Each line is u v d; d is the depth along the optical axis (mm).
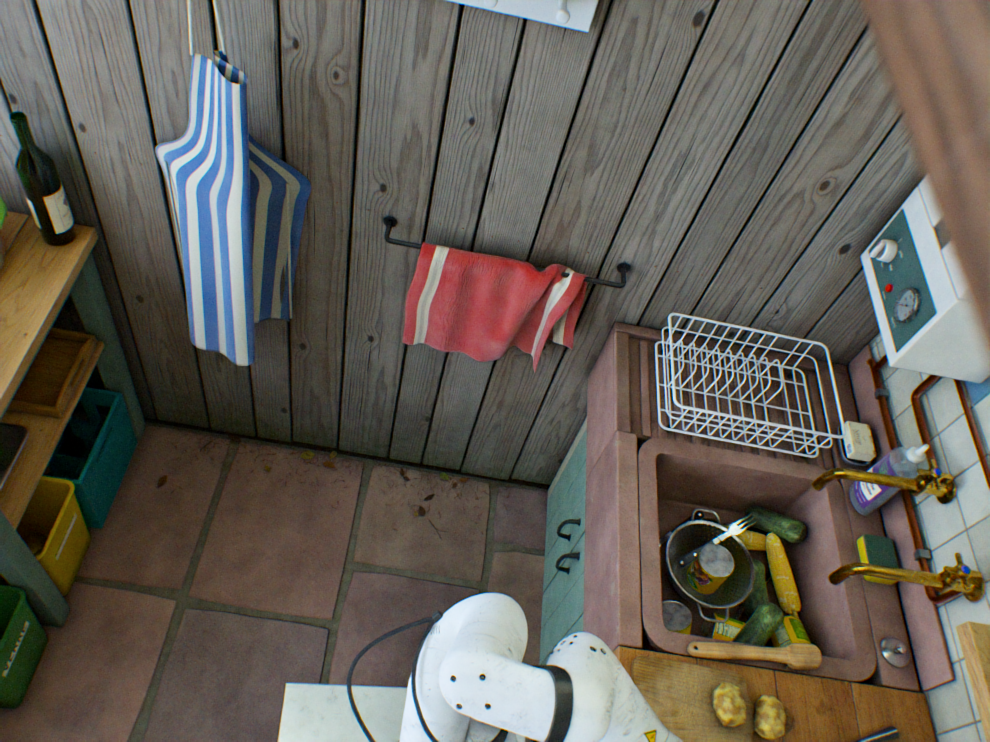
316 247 1861
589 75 1444
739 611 1778
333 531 2469
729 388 1930
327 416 2452
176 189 1663
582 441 2225
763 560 1881
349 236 1833
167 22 1433
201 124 1491
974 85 146
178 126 1616
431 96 1507
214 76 1395
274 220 1785
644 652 1492
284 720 1349
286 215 1781
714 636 1679
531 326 1955
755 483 1831
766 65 1396
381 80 1489
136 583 2275
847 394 1964
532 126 1538
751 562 1750
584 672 883
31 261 1777
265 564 2371
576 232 1750
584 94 1474
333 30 1416
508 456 2548
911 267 1517
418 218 1759
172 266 1960
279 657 2228
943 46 158
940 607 1554
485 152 1597
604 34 1376
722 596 1766
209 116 1468
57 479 2087
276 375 2300
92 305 1991
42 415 1955
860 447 1804
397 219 1767
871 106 1440
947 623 1528
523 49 1411
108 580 2268
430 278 1796
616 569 1587
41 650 2104
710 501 1914
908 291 1509
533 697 864
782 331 1948
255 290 1957
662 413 1841
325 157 1645
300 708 1364
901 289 1536
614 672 929
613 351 1935
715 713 1422
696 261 1787
